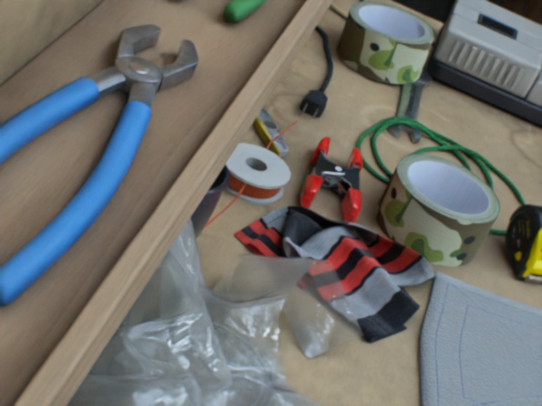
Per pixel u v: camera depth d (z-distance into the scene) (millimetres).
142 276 449
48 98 515
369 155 1192
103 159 493
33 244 428
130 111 532
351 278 984
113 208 486
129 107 535
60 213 452
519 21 1468
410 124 1259
